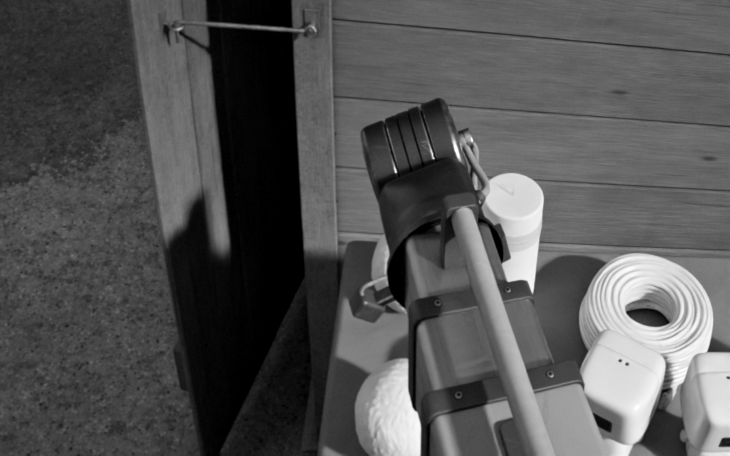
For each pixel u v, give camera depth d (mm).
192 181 1465
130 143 2314
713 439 1036
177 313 1459
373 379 1004
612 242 1682
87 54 2519
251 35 1603
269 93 1732
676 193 1648
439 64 1436
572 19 1436
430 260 624
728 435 1033
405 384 995
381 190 689
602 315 1184
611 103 1527
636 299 1259
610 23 1450
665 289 1244
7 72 2391
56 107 2342
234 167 1623
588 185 1608
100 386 1804
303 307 2077
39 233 2038
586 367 1027
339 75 1416
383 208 679
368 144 702
